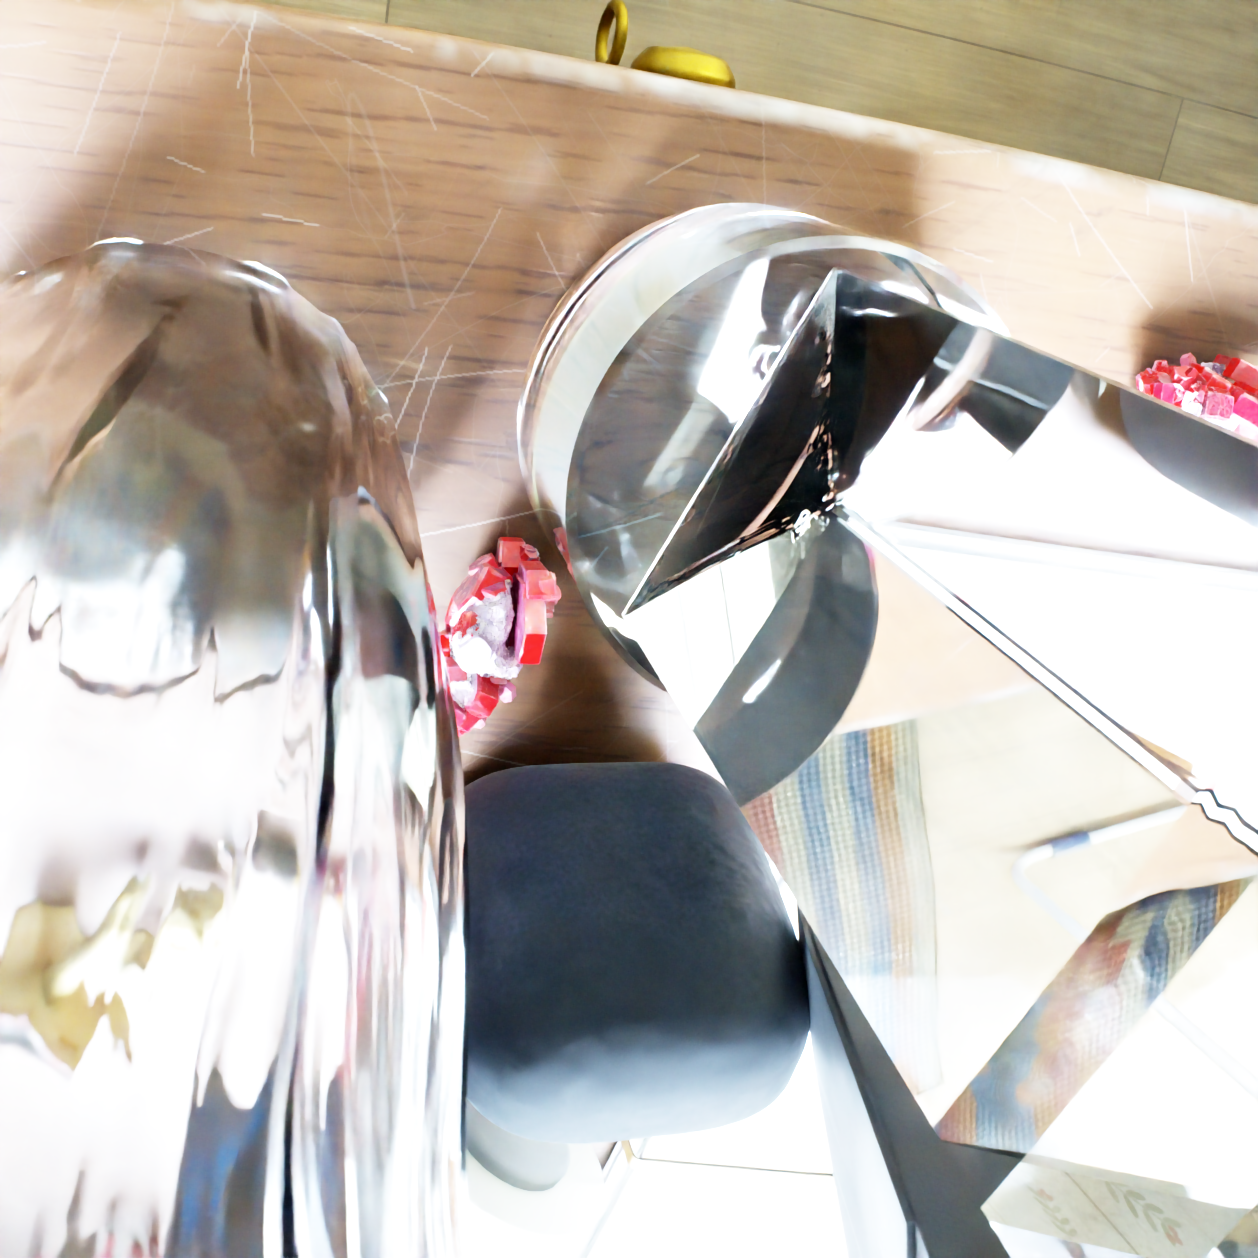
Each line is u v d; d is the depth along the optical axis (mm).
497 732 251
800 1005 195
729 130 211
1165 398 237
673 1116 189
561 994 181
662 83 206
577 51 991
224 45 187
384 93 195
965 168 223
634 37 997
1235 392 234
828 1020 179
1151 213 236
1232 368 239
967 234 229
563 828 201
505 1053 182
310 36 190
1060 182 229
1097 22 1079
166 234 197
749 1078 189
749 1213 316
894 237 226
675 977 185
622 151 208
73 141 188
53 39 181
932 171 222
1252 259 245
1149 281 242
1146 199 235
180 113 190
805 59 1036
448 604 237
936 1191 142
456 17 959
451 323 214
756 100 211
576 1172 269
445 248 208
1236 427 237
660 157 210
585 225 212
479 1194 244
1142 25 1089
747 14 1009
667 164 211
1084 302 241
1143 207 235
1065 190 230
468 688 219
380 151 199
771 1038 189
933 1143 149
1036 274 236
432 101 198
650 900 192
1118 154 1138
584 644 247
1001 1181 142
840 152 217
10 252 192
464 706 219
